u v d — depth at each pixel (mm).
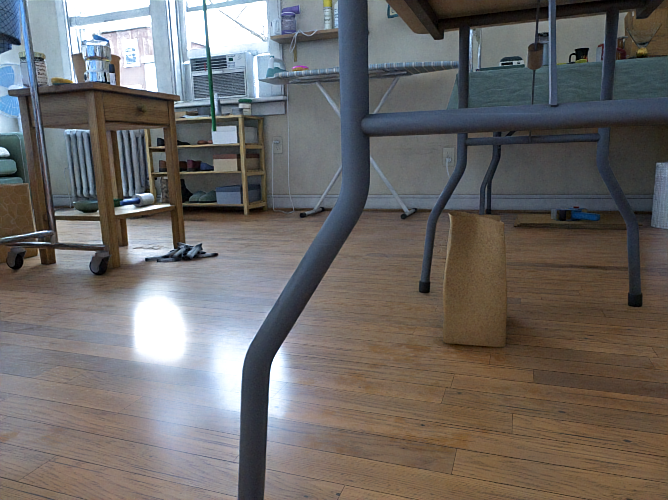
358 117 417
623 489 566
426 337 1050
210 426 724
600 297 1296
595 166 2932
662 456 624
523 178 3076
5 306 1369
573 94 2210
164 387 853
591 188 2961
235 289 1478
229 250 2109
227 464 633
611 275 1516
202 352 1003
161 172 3572
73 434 713
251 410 447
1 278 1709
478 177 3164
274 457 645
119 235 2275
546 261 1731
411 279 1537
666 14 2336
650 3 1040
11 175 3327
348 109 418
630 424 698
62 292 1500
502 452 642
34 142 1845
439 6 1123
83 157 3949
